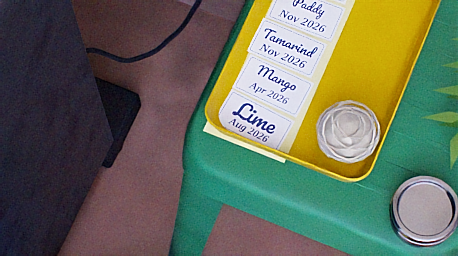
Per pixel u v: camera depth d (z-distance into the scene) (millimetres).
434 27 1239
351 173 1180
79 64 1298
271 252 1623
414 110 1208
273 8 1241
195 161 1198
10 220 1273
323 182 1183
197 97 1701
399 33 1232
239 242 1628
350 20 1238
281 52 1224
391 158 1190
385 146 1195
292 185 1183
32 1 1093
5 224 1261
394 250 1165
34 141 1251
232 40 1235
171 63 1720
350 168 1183
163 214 1643
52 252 1477
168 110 1695
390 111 1192
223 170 1188
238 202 1221
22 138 1211
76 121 1368
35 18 1117
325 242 1218
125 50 1728
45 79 1210
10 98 1134
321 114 1175
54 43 1195
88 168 1491
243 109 1204
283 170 1188
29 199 1309
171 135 1682
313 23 1235
